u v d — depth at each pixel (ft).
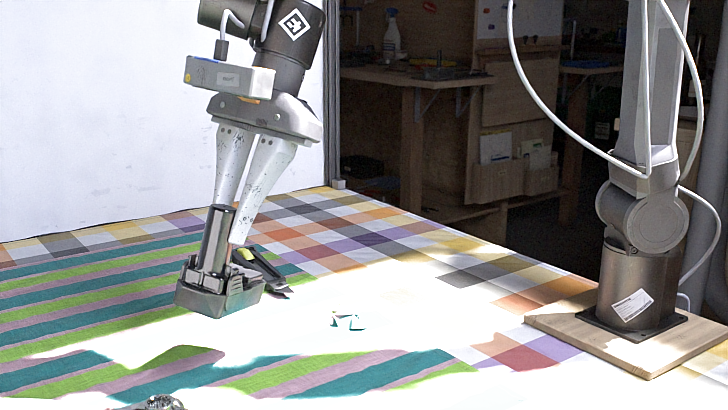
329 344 2.384
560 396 2.086
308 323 2.536
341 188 4.300
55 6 3.255
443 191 12.460
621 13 18.145
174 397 1.873
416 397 2.071
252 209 2.093
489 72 10.317
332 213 3.835
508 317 2.599
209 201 3.954
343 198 4.121
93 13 3.371
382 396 2.075
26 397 2.061
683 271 5.462
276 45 2.043
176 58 3.668
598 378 2.186
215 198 2.136
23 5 3.189
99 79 3.462
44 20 3.244
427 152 12.758
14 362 2.256
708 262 5.369
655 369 2.173
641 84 2.187
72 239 3.406
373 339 2.420
